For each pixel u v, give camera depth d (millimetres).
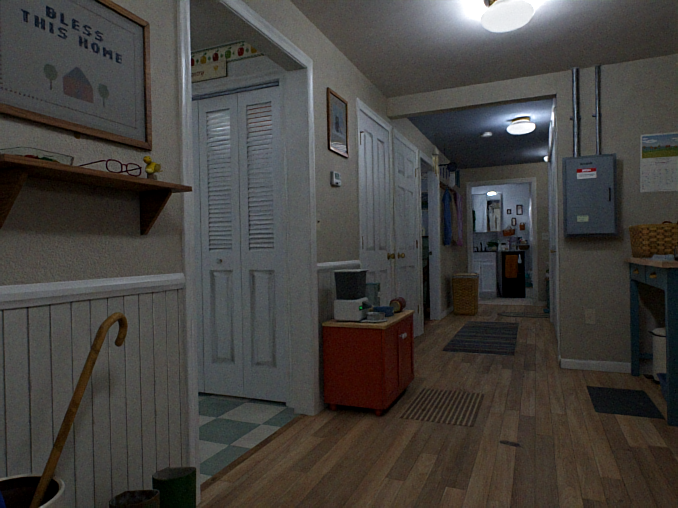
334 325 2838
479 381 3456
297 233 2826
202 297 3267
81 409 1388
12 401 1206
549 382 3396
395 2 2664
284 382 3016
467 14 2817
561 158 3775
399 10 2754
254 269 3092
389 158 4349
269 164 3052
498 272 9504
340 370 2837
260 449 2339
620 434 2435
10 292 1195
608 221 3537
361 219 3616
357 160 3569
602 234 3582
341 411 2870
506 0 2532
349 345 2812
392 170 4463
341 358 2834
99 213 1455
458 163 7729
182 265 1793
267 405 3010
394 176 4476
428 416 2743
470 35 3096
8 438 1196
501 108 4728
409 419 2711
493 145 6426
